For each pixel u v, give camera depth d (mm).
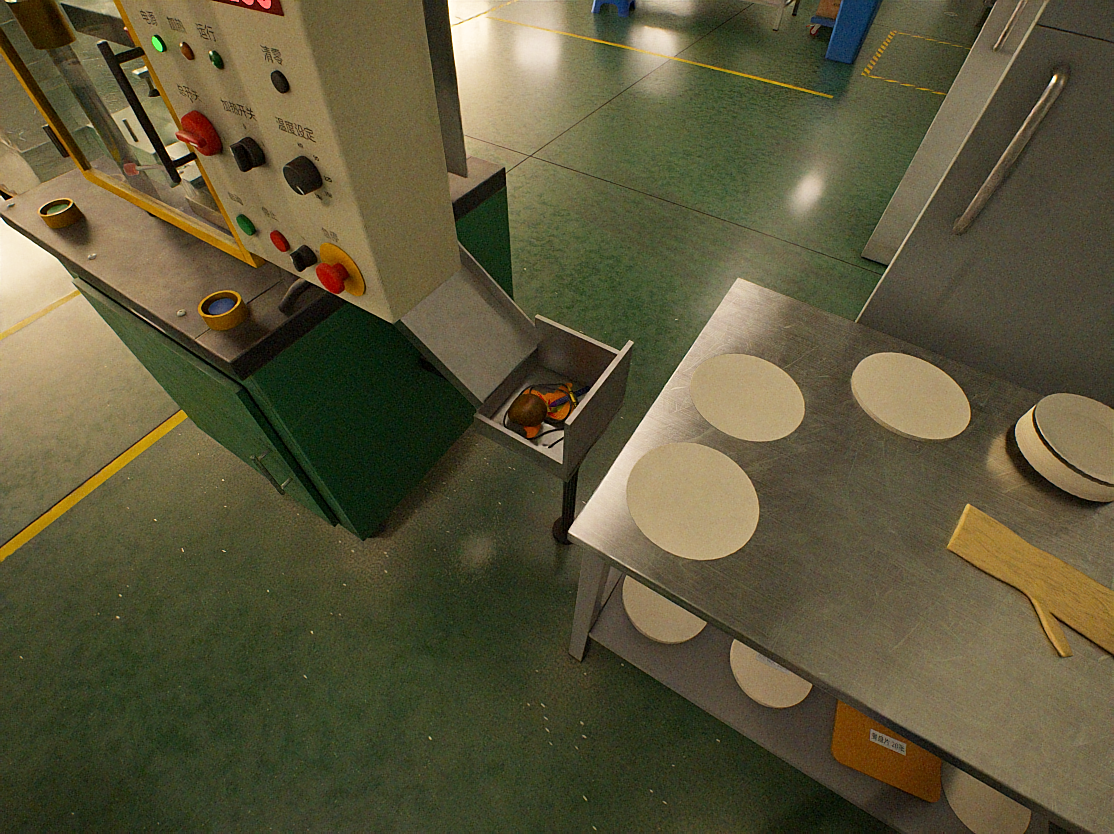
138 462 1709
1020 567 712
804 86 3776
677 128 3283
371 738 1243
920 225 1058
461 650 1372
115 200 1146
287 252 679
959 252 1050
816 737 1000
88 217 1104
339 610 1429
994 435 862
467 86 3651
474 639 1390
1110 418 814
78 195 1160
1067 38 762
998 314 1086
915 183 2135
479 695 1307
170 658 1341
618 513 765
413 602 1447
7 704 1257
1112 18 720
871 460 828
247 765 1201
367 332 1094
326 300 961
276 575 1486
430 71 526
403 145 540
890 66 4108
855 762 966
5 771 1169
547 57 4028
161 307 924
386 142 519
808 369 948
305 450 1089
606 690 1318
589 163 2979
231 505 1619
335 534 1567
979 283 1068
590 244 2491
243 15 425
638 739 1252
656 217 2645
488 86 3654
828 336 1002
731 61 4057
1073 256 944
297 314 919
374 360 1153
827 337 1000
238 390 978
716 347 978
